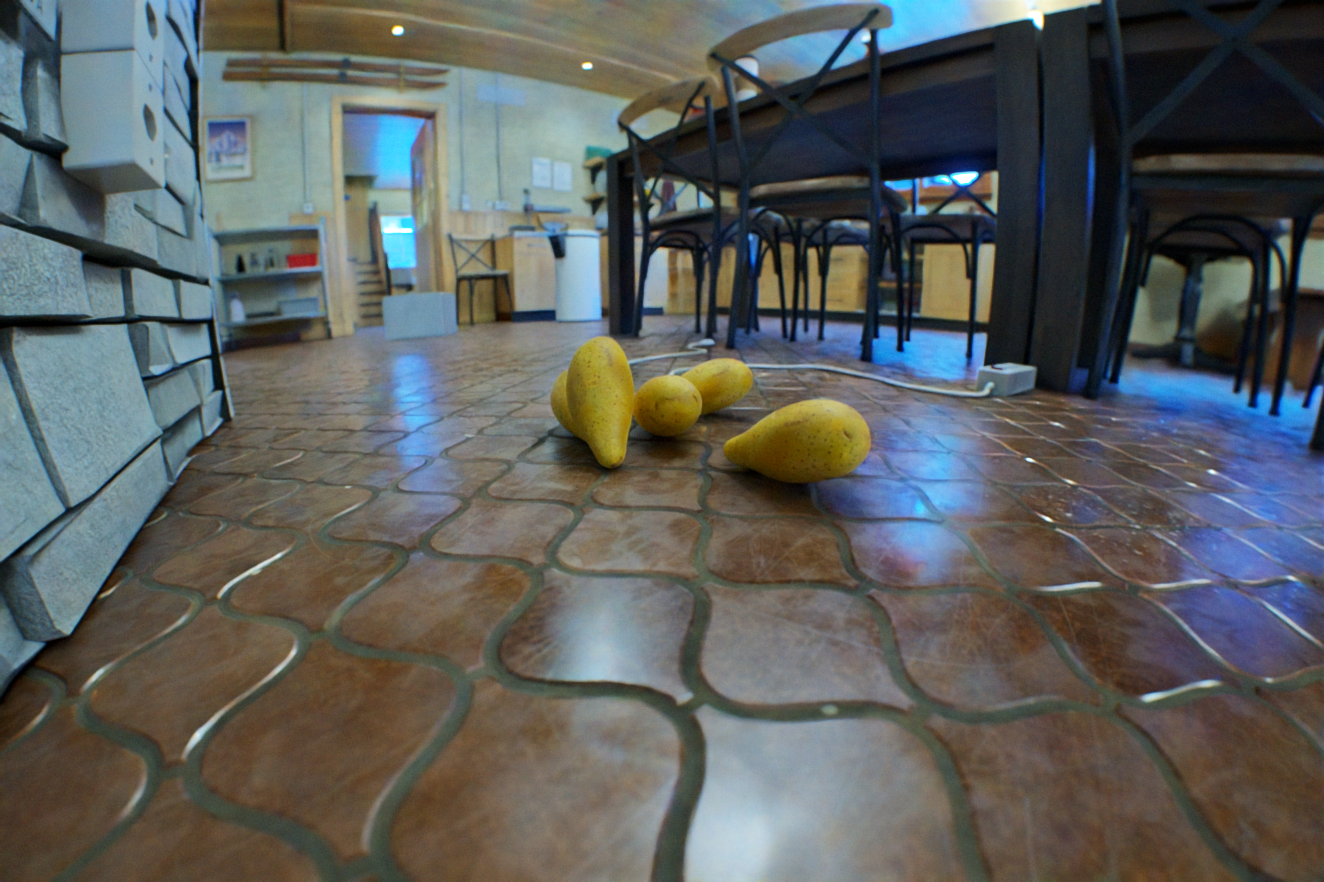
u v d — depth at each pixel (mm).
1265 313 659
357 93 3329
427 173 4098
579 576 240
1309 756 77
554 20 3115
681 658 180
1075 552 229
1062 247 721
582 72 4077
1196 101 638
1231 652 131
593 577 239
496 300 4437
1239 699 108
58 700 124
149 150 218
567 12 3011
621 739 142
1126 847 80
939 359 1253
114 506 229
